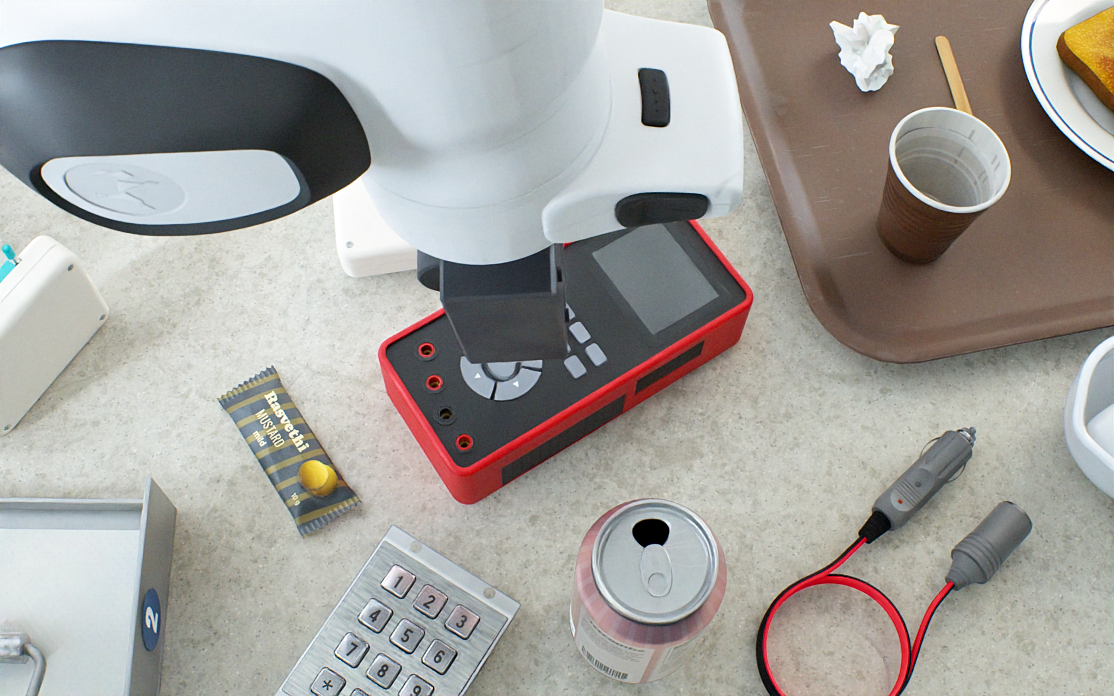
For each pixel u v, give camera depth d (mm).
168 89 276
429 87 289
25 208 700
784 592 598
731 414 657
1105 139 730
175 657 585
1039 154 742
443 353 618
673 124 383
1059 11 777
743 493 637
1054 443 656
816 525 630
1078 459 620
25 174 298
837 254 701
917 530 630
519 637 598
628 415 654
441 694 562
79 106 276
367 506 625
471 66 284
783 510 633
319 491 618
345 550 614
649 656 519
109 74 273
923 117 659
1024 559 624
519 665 591
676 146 381
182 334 666
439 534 620
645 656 519
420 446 639
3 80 276
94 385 650
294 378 657
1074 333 667
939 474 626
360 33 270
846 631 604
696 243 653
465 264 427
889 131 744
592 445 646
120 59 272
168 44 273
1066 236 715
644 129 380
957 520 633
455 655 570
